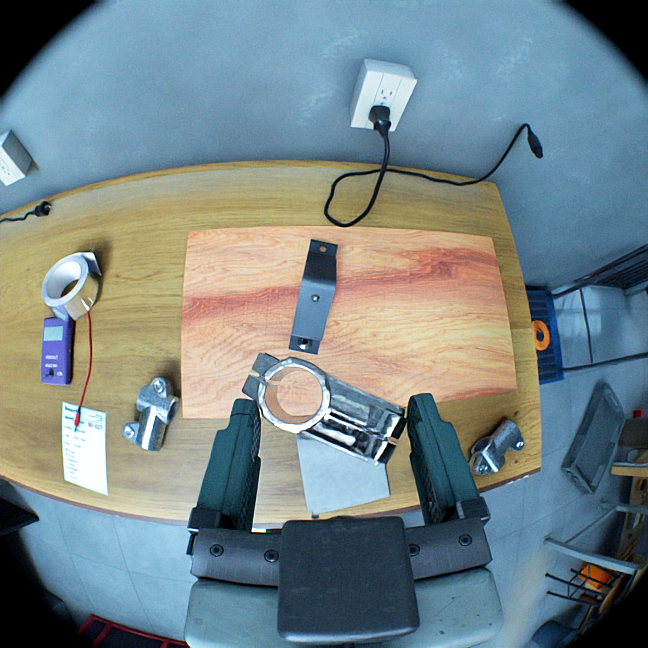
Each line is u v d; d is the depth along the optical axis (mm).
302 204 556
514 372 547
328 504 450
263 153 546
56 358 406
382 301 535
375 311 529
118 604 866
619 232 805
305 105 435
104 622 767
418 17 256
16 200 436
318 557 63
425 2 227
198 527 94
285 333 501
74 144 378
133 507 403
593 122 369
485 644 1049
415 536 85
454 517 102
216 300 495
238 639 52
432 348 531
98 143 404
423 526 88
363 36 299
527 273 1288
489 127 468
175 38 253
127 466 418
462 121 463
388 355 517
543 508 1303
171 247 505
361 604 51
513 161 559
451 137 511
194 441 448
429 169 617
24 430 383
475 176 630
